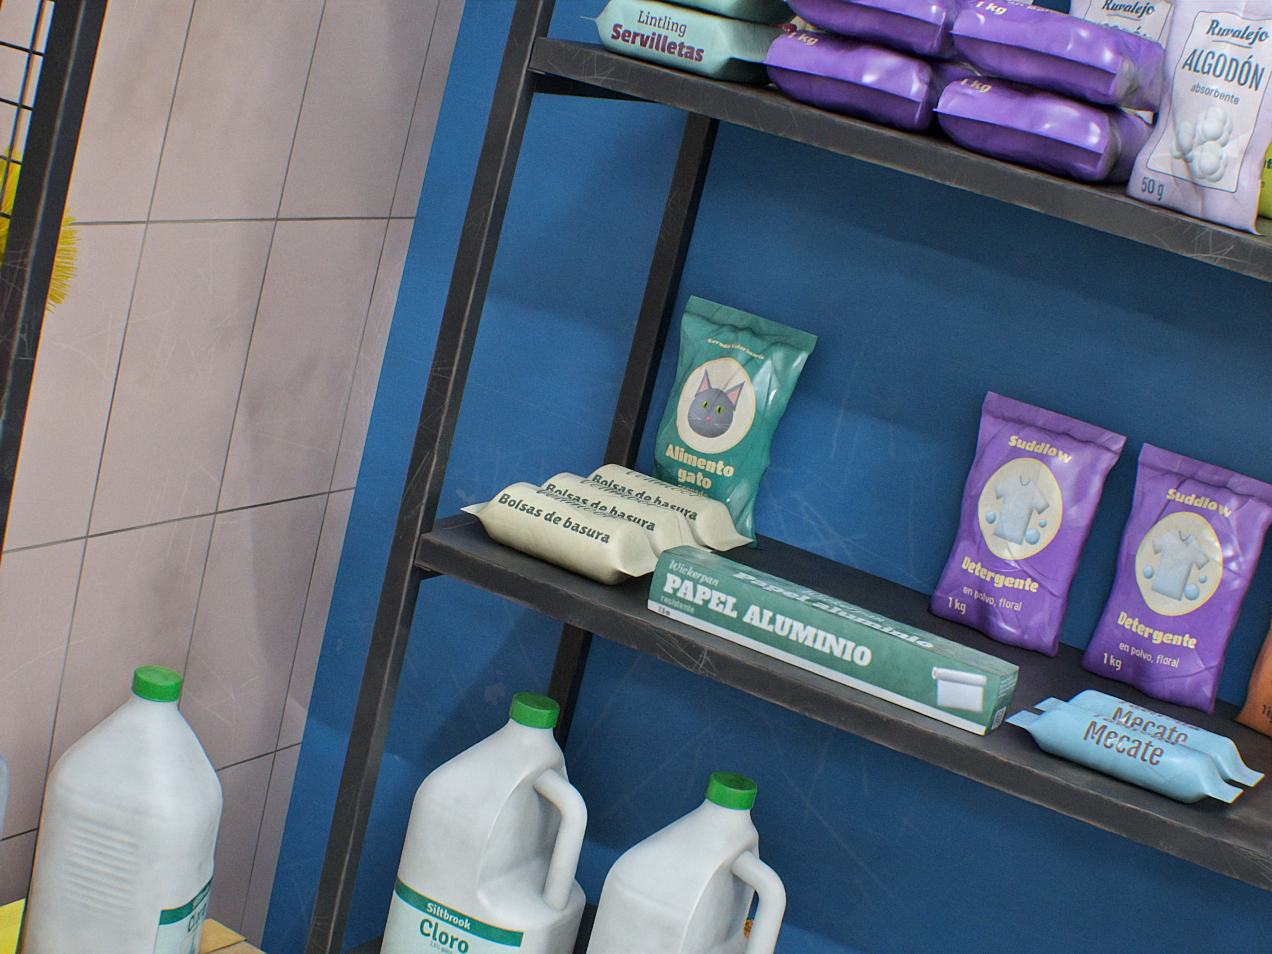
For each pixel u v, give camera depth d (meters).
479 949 2.120
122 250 2.102
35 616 2.155
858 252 2.299
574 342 2.448
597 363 2.439
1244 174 1.764
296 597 2.551
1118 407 2.198
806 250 2.323
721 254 2.364
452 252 2.503
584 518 2.042
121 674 2.306
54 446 2.104
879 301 2.294
